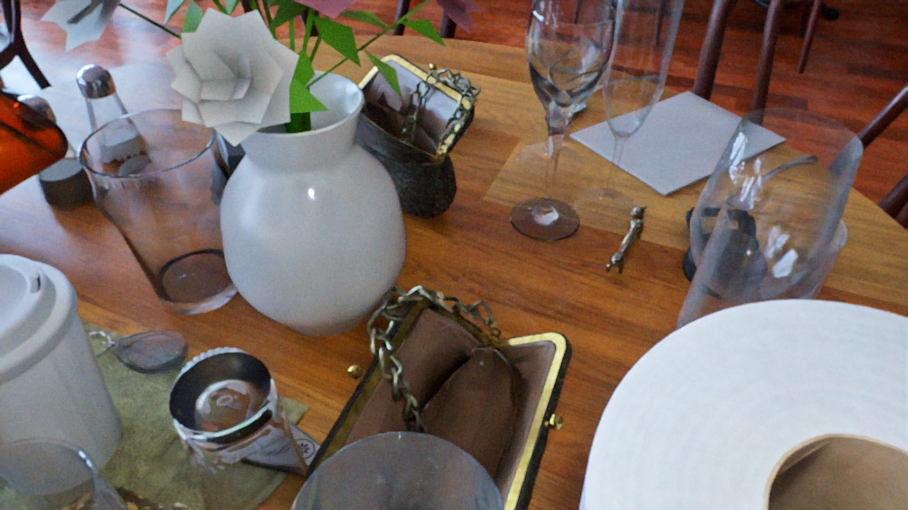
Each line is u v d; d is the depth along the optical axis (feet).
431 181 1.835
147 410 1.409
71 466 1.226
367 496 1.010
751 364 0.535
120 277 1.747
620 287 1.748
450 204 1.954
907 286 1.768
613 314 1.670
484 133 2.359
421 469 1.261
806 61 8.324
